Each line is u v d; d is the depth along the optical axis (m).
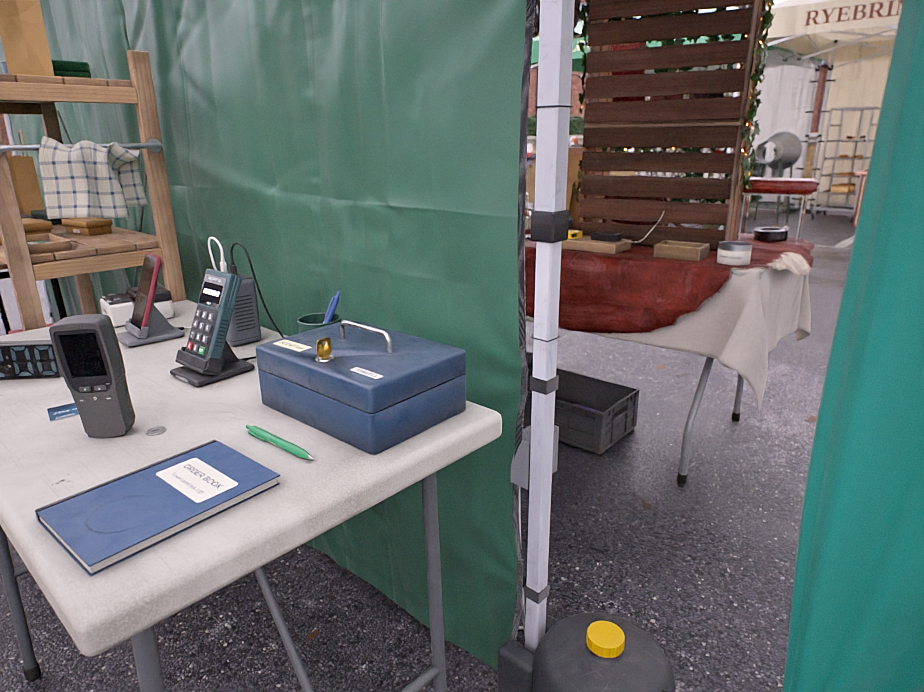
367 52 1.089
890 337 0.391
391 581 1.483
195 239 1.732
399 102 1.077
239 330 1.154
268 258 1.493
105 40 1.815
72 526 0.602
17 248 1.275
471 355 1.104
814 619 0.474
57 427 0.843
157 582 0.546
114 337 0.782
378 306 1.250
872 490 0.425
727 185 1.951
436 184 1.059
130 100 1.373
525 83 0.904
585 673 1.036
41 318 1.333
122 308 1.284
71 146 1.267
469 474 1.188
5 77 1.221
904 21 0.378
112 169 1.347
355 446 0.775
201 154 1.583
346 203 1.229
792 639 0.516
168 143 1.703
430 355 0.832
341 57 1.130
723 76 1.874
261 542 0.612
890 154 0.386
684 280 1.821
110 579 0.549
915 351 0.388
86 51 1.945
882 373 0.399
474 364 1.108
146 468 0.709
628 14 1.961
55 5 2.034
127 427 0.811
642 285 1.906
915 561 0.410
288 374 0.837
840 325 0.443
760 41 1.885
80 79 1.314
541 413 1.029
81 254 1.384
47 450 0.780
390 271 1.193
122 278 2.216
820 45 8.058
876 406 0.407
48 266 1.323
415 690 0.996
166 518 0.613
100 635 0.511
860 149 8.497
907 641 0.442
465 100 0.977
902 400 0.400
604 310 2.009
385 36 1.055
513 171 0.956
